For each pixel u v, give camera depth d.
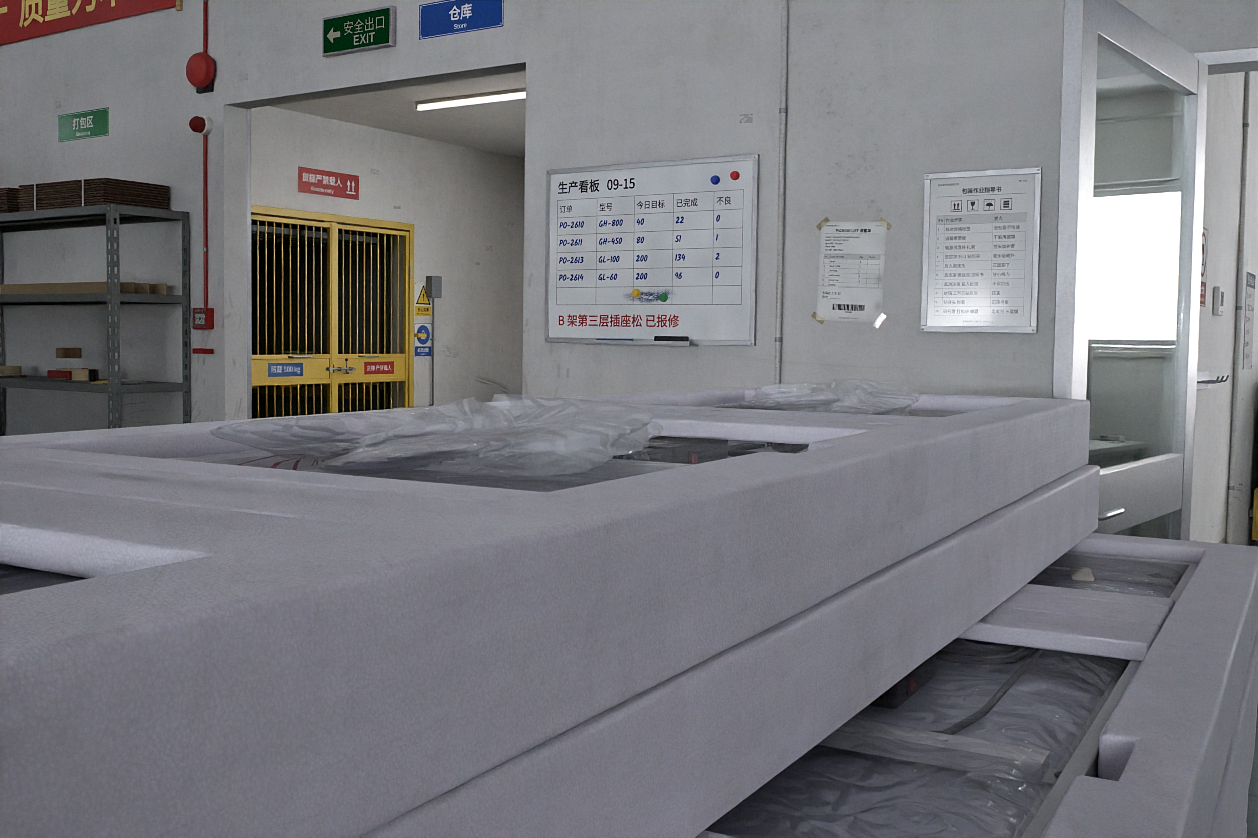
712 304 3.961
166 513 0.542
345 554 0.431
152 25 5.434
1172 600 1.254
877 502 0.871
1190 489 3.192
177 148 5.376
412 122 8.536
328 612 0.385
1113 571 1.603
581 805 0.528
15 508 0.544
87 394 5.814
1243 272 4.923
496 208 9.955
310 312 9.586
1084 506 1.594
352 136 8.596
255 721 0.359
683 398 1.703
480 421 0.916
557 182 4.268
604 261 4.178
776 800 0.819
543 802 0.502
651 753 0.582
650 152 4.073
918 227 3.593
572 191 4.235
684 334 4.022
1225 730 0.971
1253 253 5.187
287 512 0.546
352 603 0.394
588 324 4.225
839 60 3.700
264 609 0.361
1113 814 0.672
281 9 4.985
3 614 0.331
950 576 1.036
